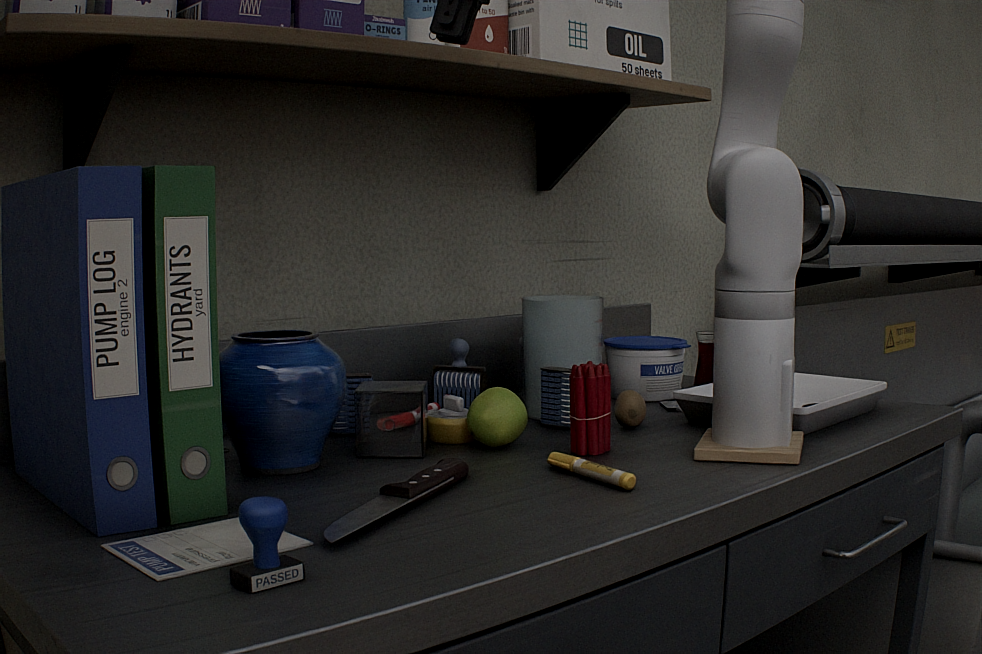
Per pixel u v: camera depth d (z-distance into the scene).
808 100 2.224
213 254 0.871
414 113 1.480
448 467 1.010
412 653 0.687
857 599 1.657
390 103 1.450
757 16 1.060
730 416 1.098
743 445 1.091
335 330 1.361
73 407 0.822
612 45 1.493
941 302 2.648
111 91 1.014
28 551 0.754
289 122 1.340
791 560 1.031
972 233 2.383
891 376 2.437
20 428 0.975
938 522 2.019
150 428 0.867
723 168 1.091
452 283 1.551
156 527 0.846
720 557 0.936
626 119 1.795
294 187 1.354
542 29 1.393
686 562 0.900
